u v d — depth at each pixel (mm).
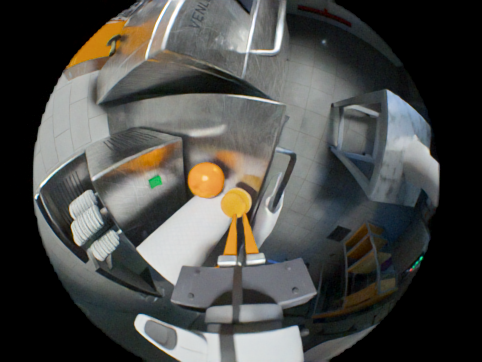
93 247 135
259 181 258
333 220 1101
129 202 187
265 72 259
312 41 436
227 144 250
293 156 266
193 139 281
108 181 135
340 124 587
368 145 644
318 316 593
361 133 644
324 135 830
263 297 75
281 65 380
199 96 222
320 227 1215
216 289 86
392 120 126
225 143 251
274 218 375
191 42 66
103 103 248
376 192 243
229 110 214
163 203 285
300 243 1456
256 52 171
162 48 50
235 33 98
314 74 621
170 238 189
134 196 197
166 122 294
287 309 1654
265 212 374
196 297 76
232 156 258
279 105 175
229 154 259
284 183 307
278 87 467
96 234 185
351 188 877
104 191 130
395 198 192
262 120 199
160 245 172
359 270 661
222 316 52
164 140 244
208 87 325
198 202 278
